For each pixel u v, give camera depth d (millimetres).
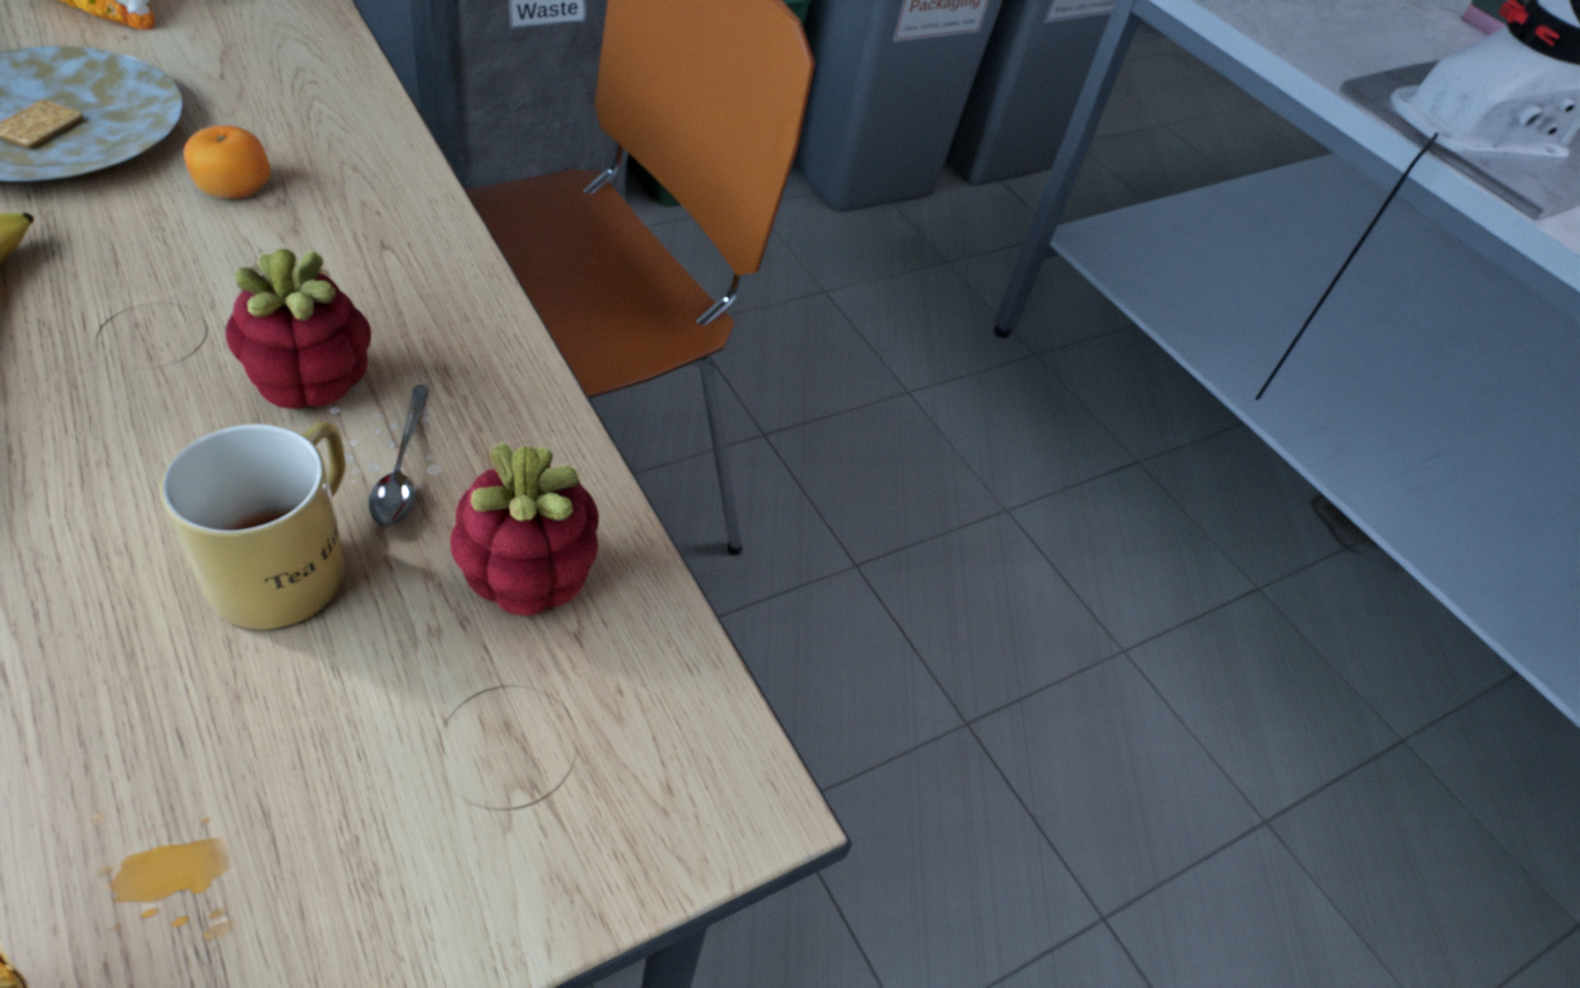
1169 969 1347
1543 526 1644
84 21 1052
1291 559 1841
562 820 597
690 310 1356
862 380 1985
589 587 702
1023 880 1396
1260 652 1699
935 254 2278
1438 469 1696
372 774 599
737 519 1620
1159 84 2947
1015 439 1939
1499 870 1505
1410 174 1342
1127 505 1870
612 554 722
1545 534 1633
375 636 656
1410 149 1333
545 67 1874
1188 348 1809
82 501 689
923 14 2020
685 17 1260
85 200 880
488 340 839
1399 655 1736
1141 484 1909
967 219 2381
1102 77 1716
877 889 1361
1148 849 1450
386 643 654
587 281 1371
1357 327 1920
